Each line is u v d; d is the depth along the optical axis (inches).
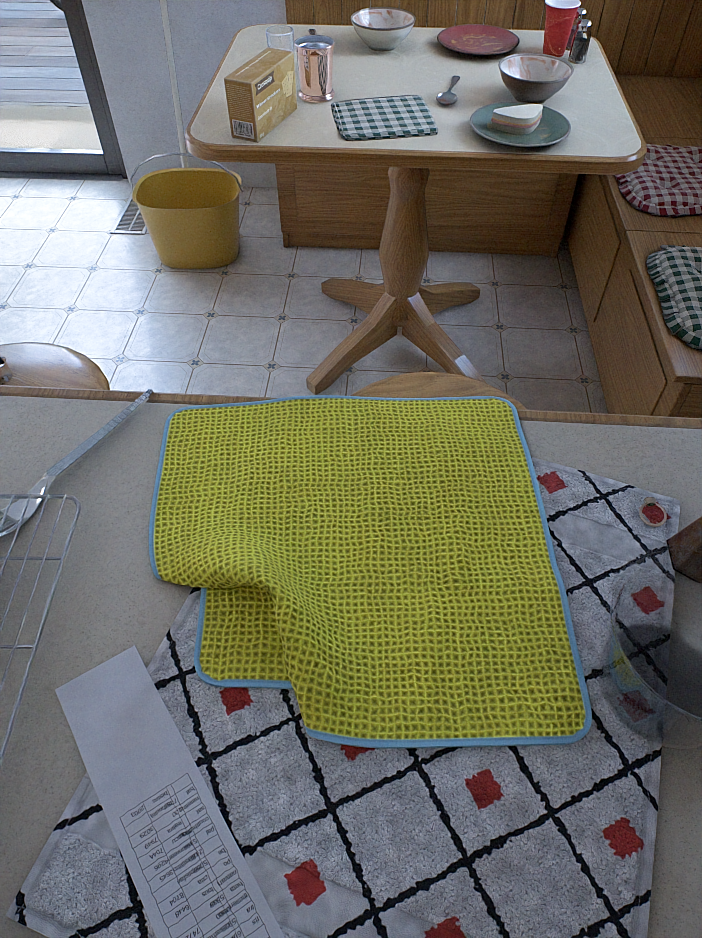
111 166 106.97
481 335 83.16
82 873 15.10
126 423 24.16
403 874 15.10
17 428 24.01
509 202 87.00
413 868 15.18
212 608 19.18
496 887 14.94
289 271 91.73
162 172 90.40
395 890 14.90
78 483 22.43
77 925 14.48
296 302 87.37
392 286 74.57
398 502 21.56
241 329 83.92
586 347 81.73
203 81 94.79
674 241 64.52
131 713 17.38
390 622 18.91
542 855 15.33
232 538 19.95
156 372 78.96
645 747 16.85
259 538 20.39
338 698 17.16
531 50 64.62
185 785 16.28
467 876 15.07
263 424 23.88
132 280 90.50
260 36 67.00
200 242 88.42
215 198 93.25
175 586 19.96
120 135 101.41
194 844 15.46
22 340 82.67
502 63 56.77
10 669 18.33
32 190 105.79
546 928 14.44
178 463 22.82
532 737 16.90
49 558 19.81
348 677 17.62
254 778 16.40
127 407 24.15
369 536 20.73
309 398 24.53
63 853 15.36
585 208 82.62
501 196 86.46
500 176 84.47
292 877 15.07
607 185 72.22
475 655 18.28
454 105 56.66
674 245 63.48
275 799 16.10
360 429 23.57
